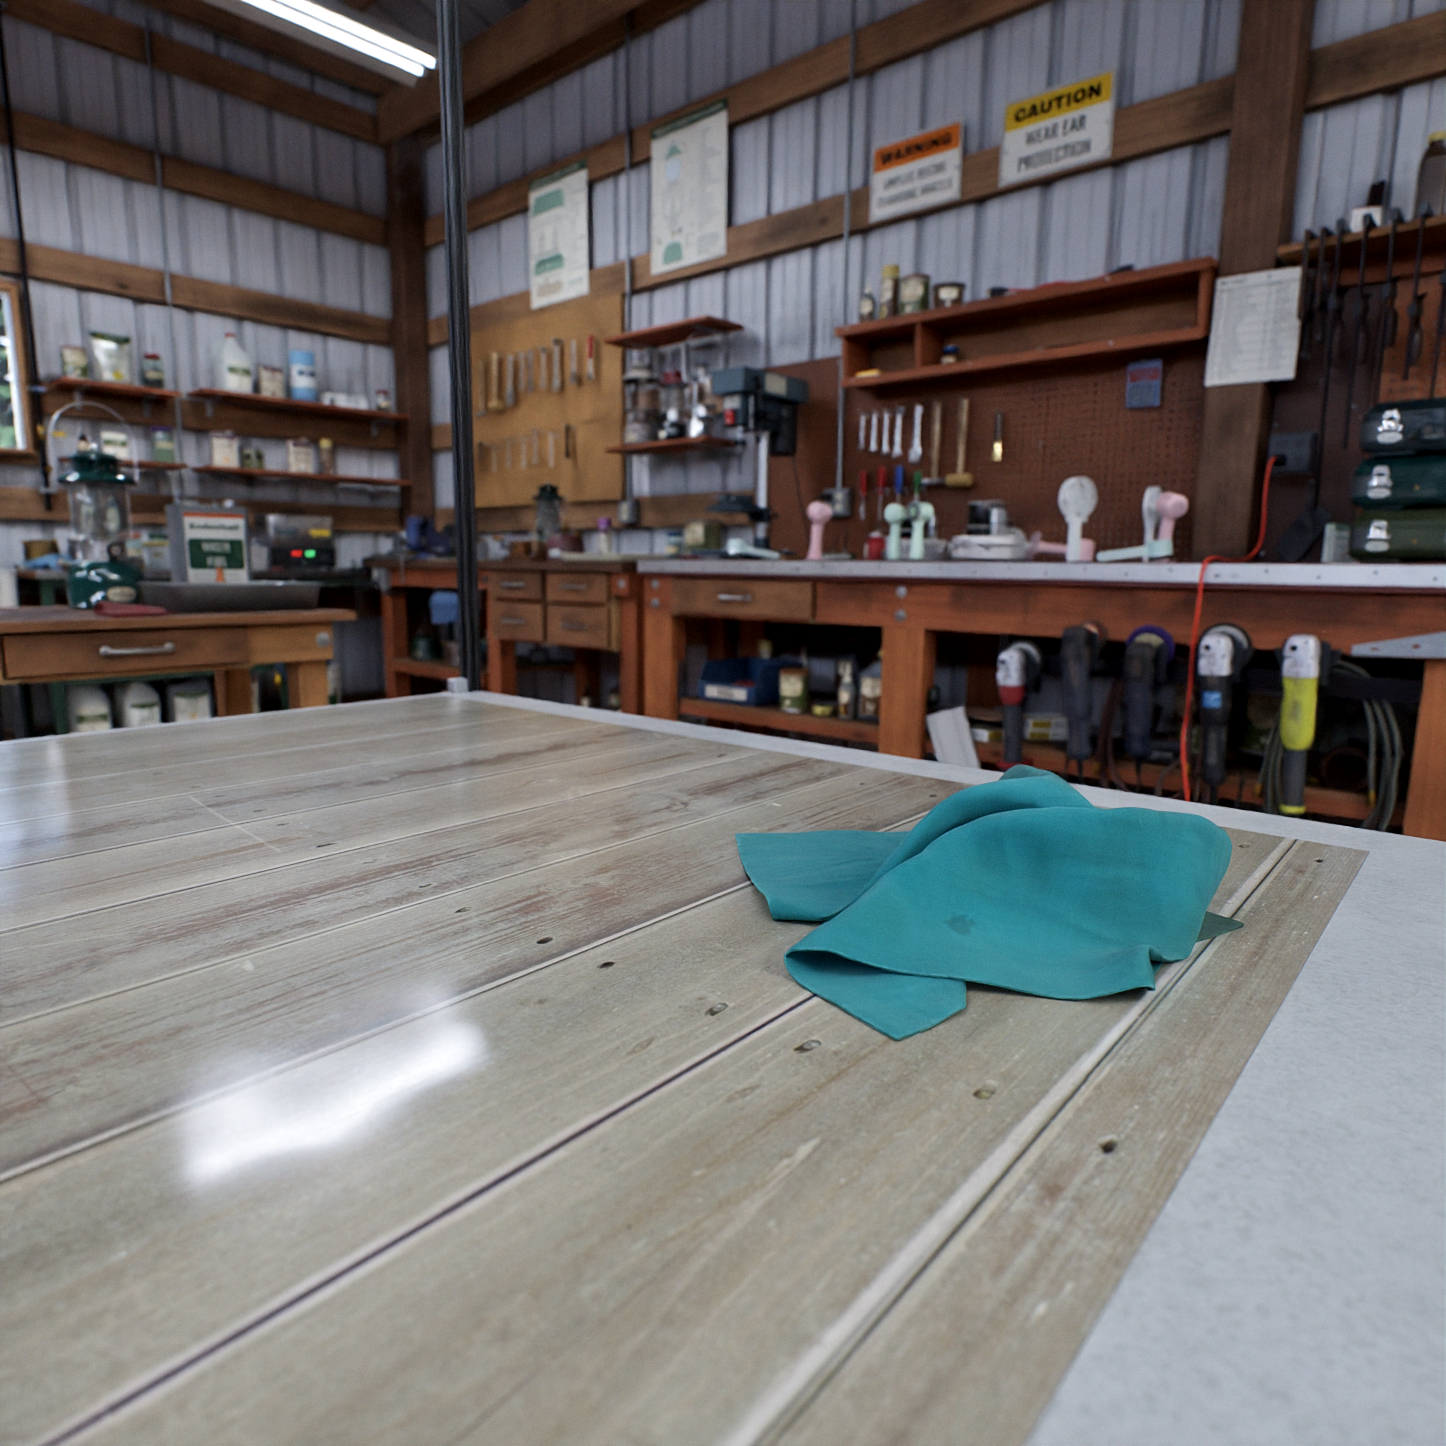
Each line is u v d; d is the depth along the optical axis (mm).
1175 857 420
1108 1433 185
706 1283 222
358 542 5423
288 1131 279
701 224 3943
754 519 3551
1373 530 2011
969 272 3227
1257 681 2173
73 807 638
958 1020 352
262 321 4888
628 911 458
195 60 4504
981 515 2661
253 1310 212
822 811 648
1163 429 2816
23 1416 186
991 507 2655
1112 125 2833
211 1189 253
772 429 3496
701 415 3870
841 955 380
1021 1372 198
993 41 3100
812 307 3682
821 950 382
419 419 5419
